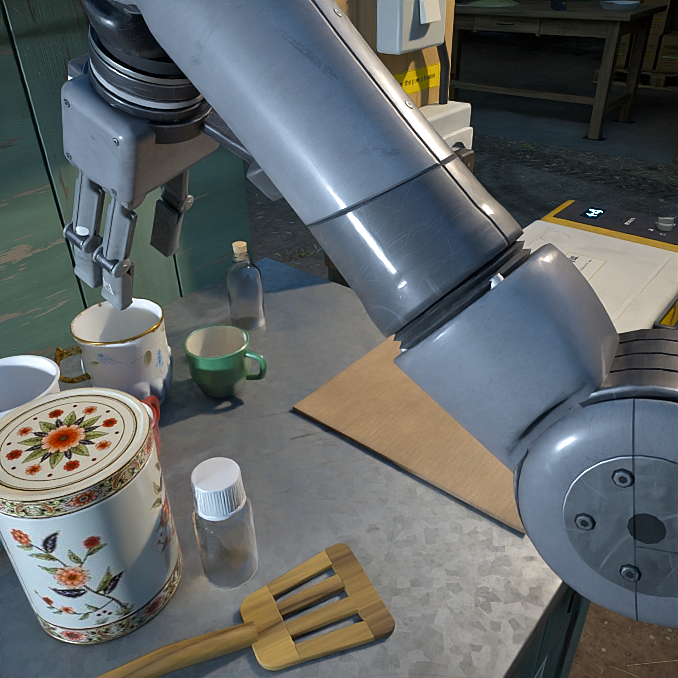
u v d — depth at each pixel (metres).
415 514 0.485
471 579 0.435
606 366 0.230
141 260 0.733
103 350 0.539
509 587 0.429
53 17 0.574
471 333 0.227
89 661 0.392
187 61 0.260
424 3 0.731
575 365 0.220
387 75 0.252
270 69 0.240
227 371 0.589
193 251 0.788
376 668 0.383
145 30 0.291
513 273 0.229
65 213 0.643
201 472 0.401
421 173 0.236
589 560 0.229
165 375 0.587
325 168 0.241
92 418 0.390
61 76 0.596
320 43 0.240
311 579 0.438
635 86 4.692
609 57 4.175
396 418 0.576
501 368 0.226
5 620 0.417
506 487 0.501
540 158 4.127
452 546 0.458
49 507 0.336
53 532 0.346
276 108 0.242
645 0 5.669
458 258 0.231
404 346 0.257
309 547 0.461
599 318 0.240
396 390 0.612
